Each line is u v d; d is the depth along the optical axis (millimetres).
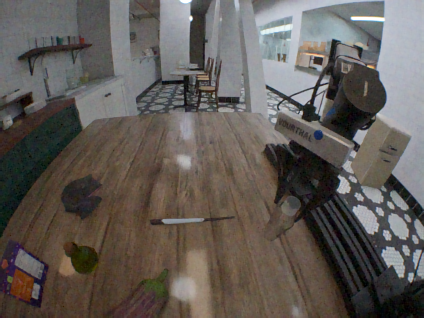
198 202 476
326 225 355
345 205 407
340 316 175
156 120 970
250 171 604
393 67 1174
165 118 997
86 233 341
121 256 311
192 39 8410
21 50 521
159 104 3459
